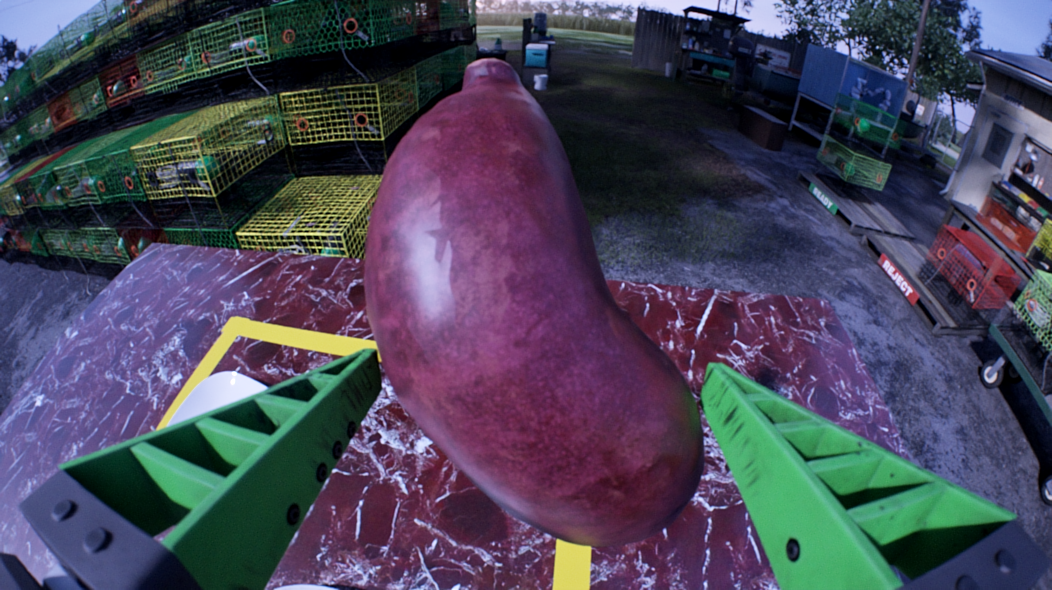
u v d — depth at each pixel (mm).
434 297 75
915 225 3245
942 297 1955
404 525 355
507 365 72
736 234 2660
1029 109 2217
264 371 498
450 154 85
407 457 421
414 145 90
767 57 8094
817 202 3323
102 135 1845
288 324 577
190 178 1387
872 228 2756
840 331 597
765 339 584
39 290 1797
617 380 77
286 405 69
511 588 310
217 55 1603
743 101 7514
